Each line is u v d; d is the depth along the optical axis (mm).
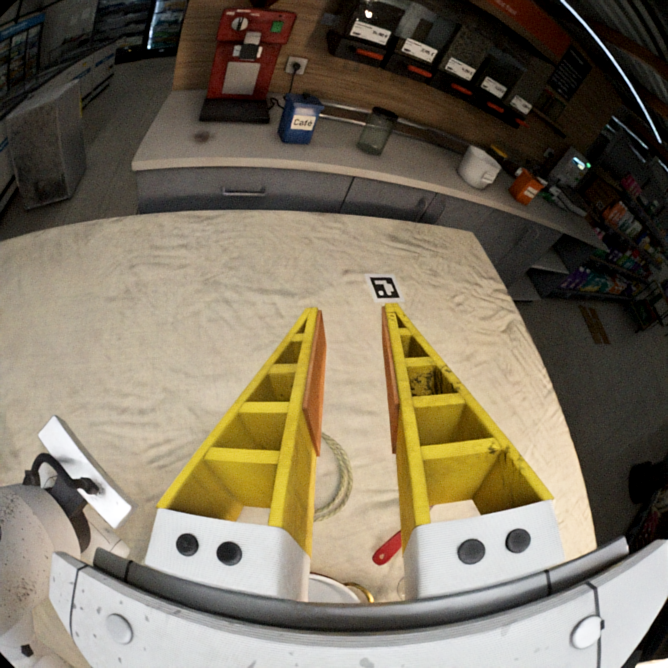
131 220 630
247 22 598
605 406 2271
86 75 1745
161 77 2962
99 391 436
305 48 967
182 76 907
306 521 61
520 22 817
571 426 1963
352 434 562
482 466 56
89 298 504
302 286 693
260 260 692
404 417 62
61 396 397
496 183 1340
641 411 2573
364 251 815
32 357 396
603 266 2559
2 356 358
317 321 95
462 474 58
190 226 677
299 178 932
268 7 728
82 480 127
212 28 744
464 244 1009
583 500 645
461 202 1191
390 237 883
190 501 52
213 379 528
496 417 687
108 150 1874
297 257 731
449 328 777
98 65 1904
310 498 67
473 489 64
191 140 767
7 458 283
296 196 995
